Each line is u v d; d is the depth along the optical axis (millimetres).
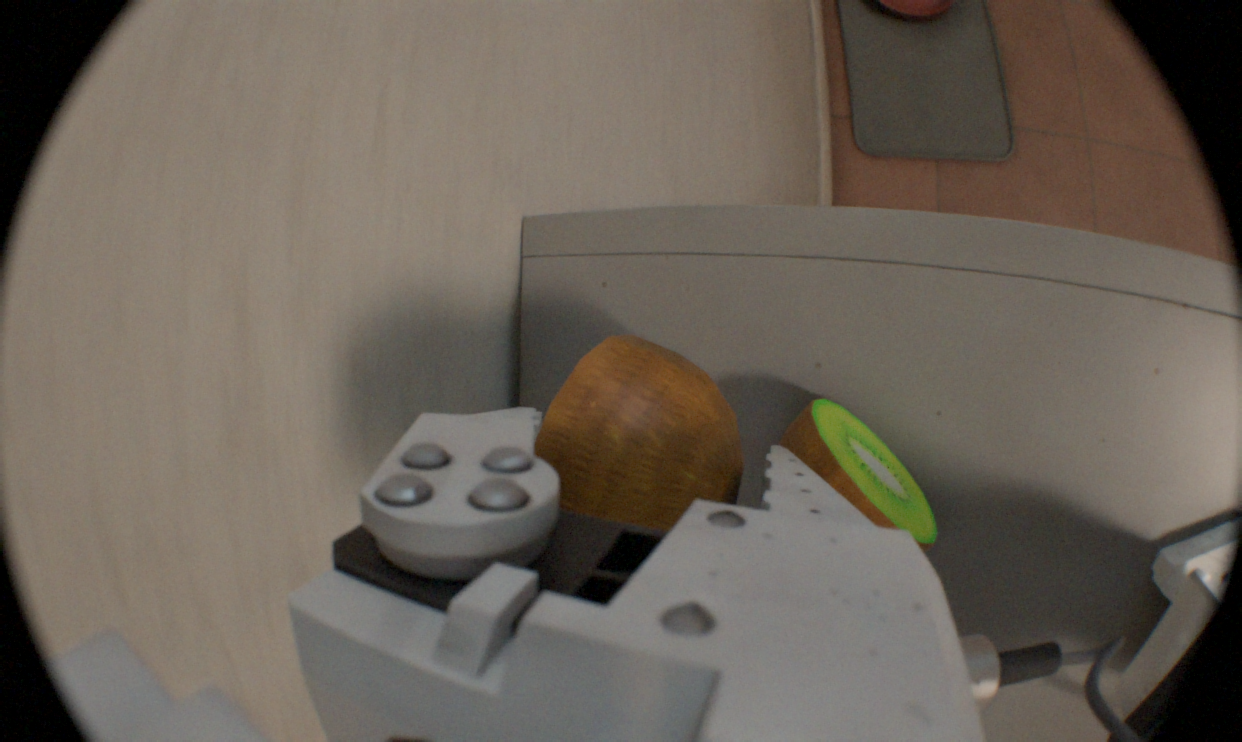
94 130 84
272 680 155
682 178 394
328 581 51
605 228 213
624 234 209
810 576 51
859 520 79
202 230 125
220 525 141
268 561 157
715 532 59
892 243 161
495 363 250
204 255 127
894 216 159
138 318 111
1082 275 129
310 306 165
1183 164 522
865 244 166
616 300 215
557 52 252
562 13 248
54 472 89
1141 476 123
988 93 710
